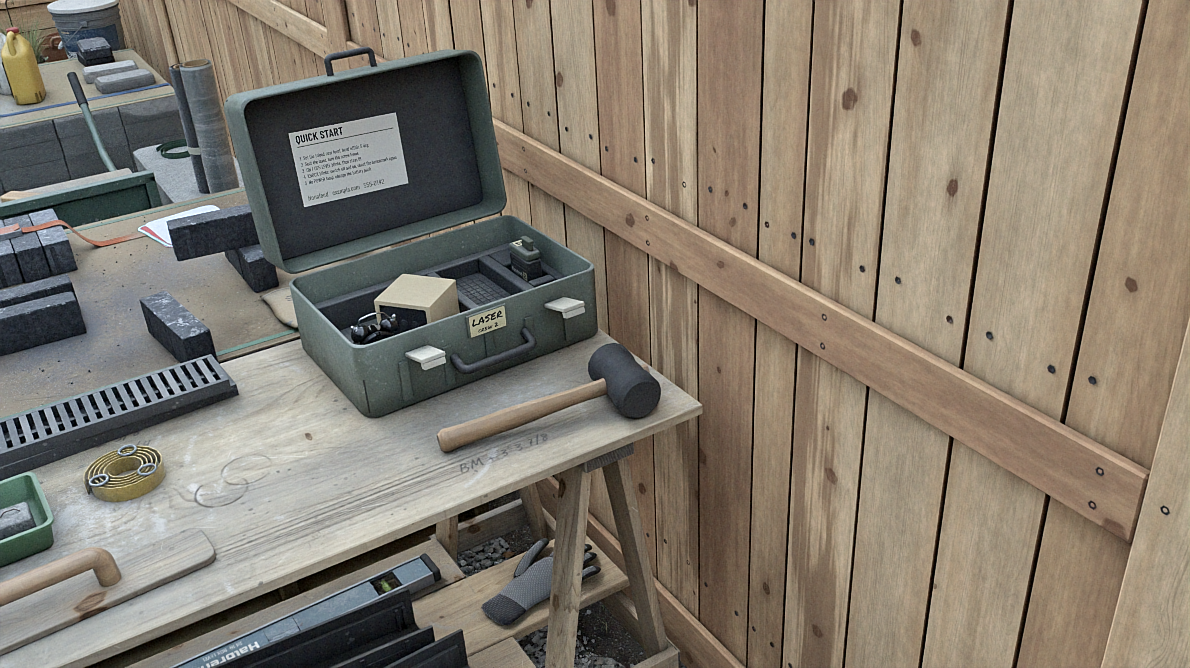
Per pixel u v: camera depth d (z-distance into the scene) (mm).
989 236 1186
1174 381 1025
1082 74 1030
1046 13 1043
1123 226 1043
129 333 2307
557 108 1951
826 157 1373
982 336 1239
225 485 1550
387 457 1590
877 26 1233
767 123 1452
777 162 1459
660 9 1583
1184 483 1049
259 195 1788
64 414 1658
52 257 2557
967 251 1219
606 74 1767
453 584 2075
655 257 1777
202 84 3387
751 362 1660
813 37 1328
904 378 1349
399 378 1671
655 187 1743
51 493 1553
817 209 1419
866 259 1367
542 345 1808
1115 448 1129
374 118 1937
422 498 1501
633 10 1644
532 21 1928
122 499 1527
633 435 1617
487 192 2074
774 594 1811
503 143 2147
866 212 1341
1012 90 1103
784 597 1789
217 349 2228
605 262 1970
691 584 2062
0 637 1289
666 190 1717
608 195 1849
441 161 2027
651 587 1843
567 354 1822
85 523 1489
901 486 1443
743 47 1448
